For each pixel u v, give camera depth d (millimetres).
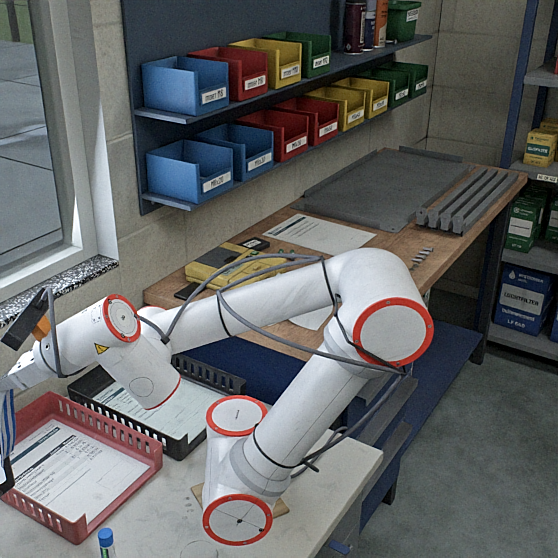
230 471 1118
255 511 1118
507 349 3204
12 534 1300
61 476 1428
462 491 2407
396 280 992
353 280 1034
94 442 1521
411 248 2067
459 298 3632
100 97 1530
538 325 3051
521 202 2876
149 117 1660
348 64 2131
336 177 2598
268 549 1274
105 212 1674
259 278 1790
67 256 1663
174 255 1909
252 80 1696
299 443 1074
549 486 2431
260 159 1821
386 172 2673
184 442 1461
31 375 1087
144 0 1548
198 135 1828
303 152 2031
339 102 2178
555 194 2963
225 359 1847
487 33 3075
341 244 2084
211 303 1148
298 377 1072
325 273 1119
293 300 1124
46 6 1442
